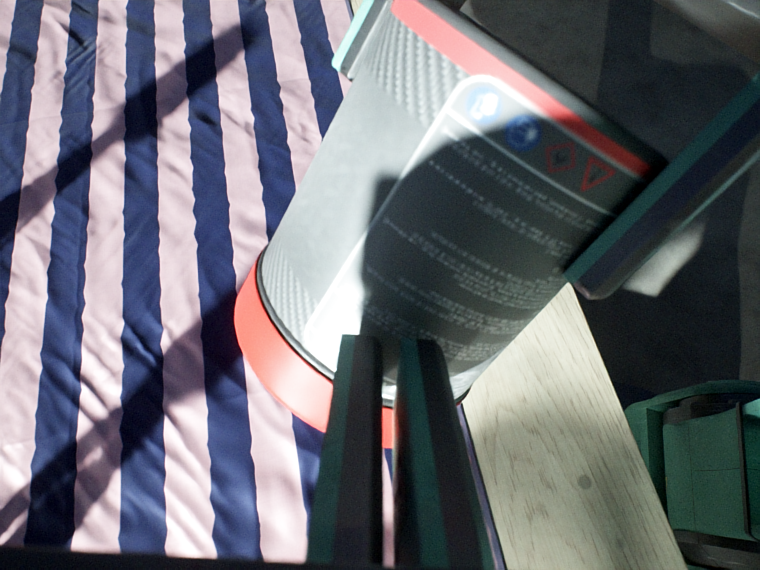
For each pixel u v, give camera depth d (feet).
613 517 1.030
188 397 1.132
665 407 1.837
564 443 1.093
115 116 1.484
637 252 0.305
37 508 1.034
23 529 1.017
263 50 1.603
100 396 1.132
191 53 1.597
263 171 1.400
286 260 0.387
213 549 1.002
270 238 1.309
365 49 0.406
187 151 1.429
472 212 0.300
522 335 1.199
